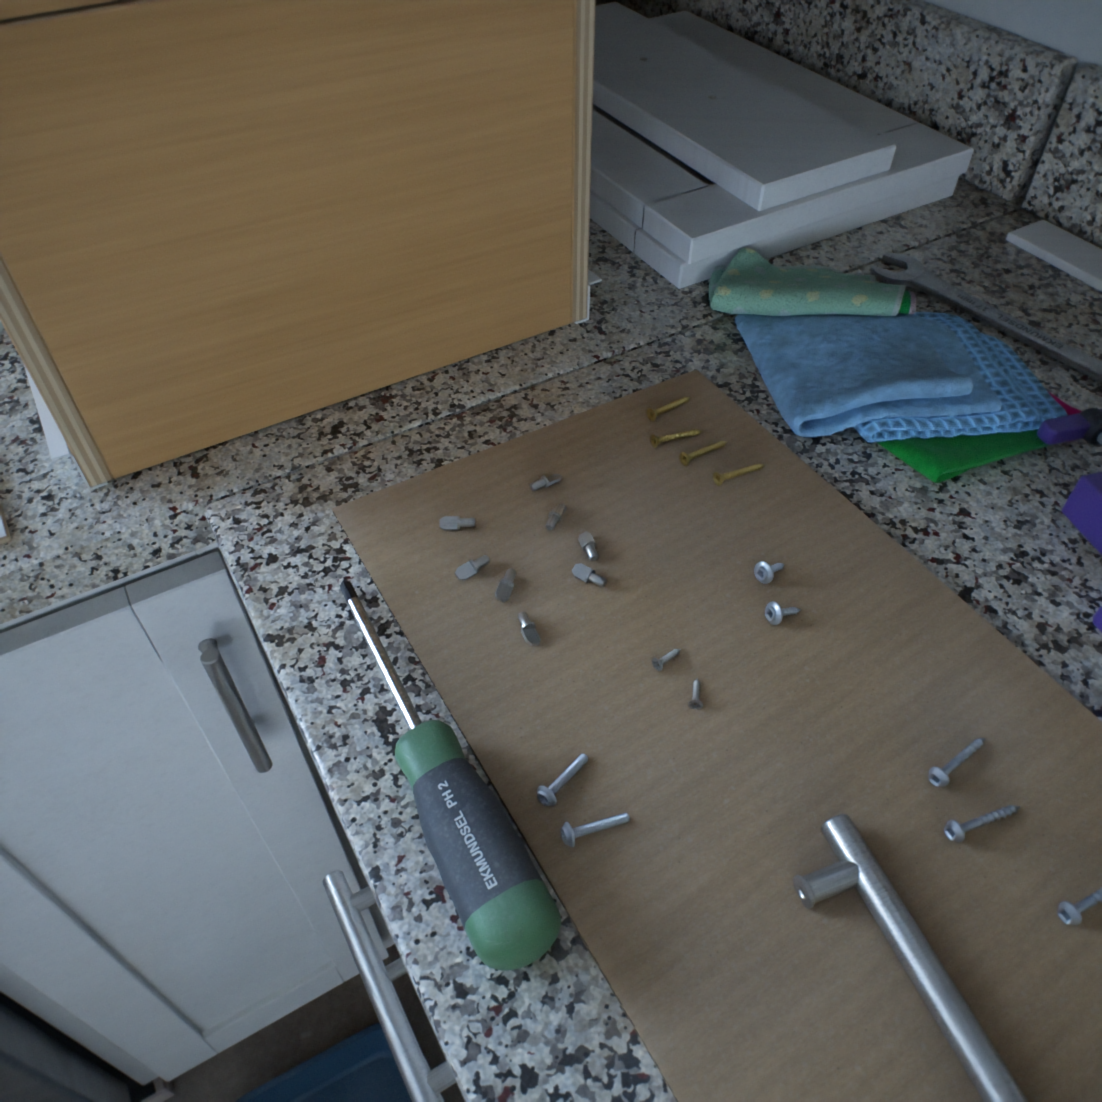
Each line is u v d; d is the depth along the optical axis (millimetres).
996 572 446
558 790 361
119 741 600
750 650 411
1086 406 532
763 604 429
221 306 464
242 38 390
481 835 325
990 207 697
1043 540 460
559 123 494
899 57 737
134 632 534
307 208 453
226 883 784
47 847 633
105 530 474
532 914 304
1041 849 346
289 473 504
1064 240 650
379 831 359
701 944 324
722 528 463
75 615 517
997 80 671
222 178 423
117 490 494
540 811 359
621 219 654
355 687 405
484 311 552
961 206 699
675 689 397
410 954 327
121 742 602
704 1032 305
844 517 467
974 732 381
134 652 545
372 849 354
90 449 479
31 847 624
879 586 435
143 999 826
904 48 729
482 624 424
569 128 499
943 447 501
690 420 522
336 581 448
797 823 354
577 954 326
